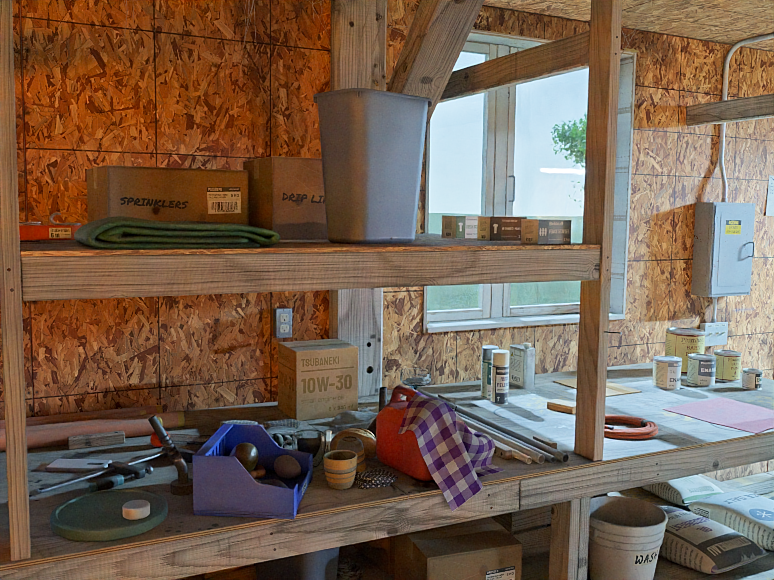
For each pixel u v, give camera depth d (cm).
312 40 279.7
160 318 264.9
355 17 279.8
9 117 145.9
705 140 373.4
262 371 283.2
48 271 152.1
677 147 365.5
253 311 279.5
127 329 260.3
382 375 305.8
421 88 241.3
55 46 242.1
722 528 279.0
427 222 307.8
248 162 238.6
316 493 193.3
